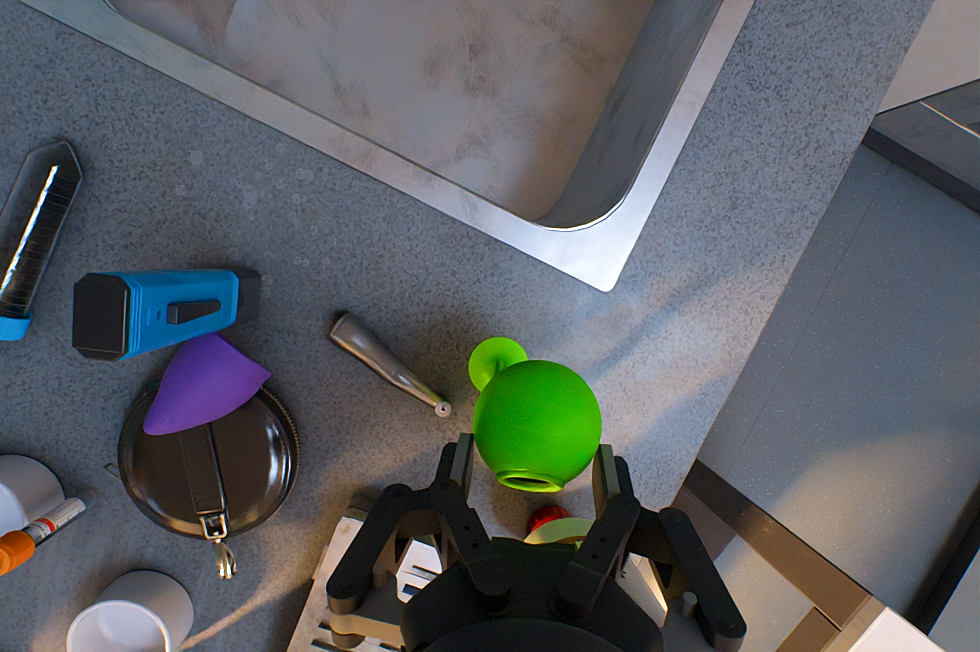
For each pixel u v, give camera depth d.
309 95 0.505
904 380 1.394
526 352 0.370
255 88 0.334
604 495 0.239
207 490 0.332
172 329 0.236
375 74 0.509
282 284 0.352
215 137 0.337
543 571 0.198
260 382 0.313
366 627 0.188
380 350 0.343
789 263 0.375
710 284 0.373
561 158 0.529
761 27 0.353
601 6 0.515
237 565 0.374
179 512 0.337
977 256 1.365
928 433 1.419
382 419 0.368
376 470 0.373
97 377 0.351
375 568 0.195
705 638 0.182
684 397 0.382
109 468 0.359
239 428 0.333
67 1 0.320
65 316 0.344
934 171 1.254
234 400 0.301
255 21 0.493
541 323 0.368
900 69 0.911
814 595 0.435
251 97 0.334
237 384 0.298
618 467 0.259
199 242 0.345
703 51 0.351
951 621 1.343
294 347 0.358
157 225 0.341
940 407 1.412
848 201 1.321
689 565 0.202
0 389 0.347
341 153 0.343
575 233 0.360
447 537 0.212
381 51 0.508
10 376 0.347
